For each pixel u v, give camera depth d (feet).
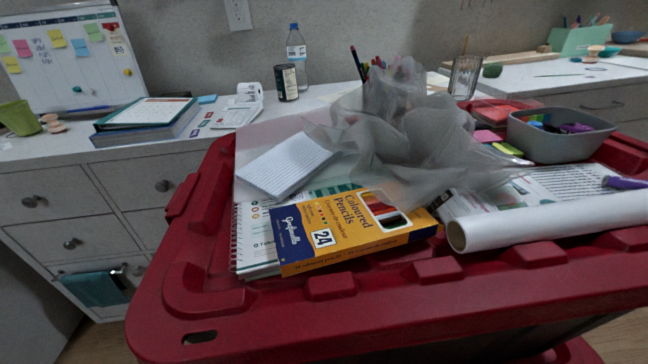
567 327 1.293
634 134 2.742
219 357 0.669
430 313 0.703
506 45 3.313
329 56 3.159
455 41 3.219
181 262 0.900
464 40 3.012
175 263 0.899
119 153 2.084
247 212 1.130
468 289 0.749
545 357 1.665
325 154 1.291
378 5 2.914
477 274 0.788
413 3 2.939
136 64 2.671
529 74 2.705
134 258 2.799
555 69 2.767
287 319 0.726
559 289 0.724
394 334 0.699
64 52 2.594
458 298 0.730
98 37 2.553
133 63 2.671
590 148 1.237
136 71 2.704
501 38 3.258
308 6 2.847
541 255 0.789
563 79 2.467
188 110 2.433
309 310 0.741
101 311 3.307
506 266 0.811
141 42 2.868
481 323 0.716
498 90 2.414
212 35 2.903
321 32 3.004
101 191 2.288
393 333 0.696
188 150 2.115
